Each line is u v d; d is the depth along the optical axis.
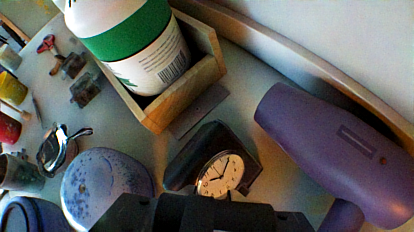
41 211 0.227
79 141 0.337
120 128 0.325
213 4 0.308
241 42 0.319
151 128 0.282
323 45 0.210
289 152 0.206
